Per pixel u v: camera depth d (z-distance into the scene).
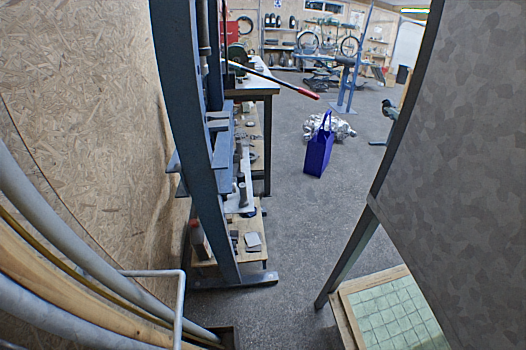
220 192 0.570
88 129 0.402
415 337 0.611
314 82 4.629
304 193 1.699
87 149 0.400
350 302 0.747
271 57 5.581
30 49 0.190
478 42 0.173
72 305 0.191
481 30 0.164
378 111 3.613
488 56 0.166
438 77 0.249
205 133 0.462
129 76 0.594
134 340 0.300
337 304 0.762
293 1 4.983
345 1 5.164
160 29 0.296
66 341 0.216
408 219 0.345
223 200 0.752
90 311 0.222
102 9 0.375
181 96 0.388
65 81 0.303
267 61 6.033
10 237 0.121
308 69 6.453
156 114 0.856
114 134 0.526
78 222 0.351
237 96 1.107
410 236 0.340
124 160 0.584
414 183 0.327
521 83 0.136
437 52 0.240
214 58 0.802
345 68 3.141
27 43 0.179
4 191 0.126
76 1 0.270
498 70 0.159
